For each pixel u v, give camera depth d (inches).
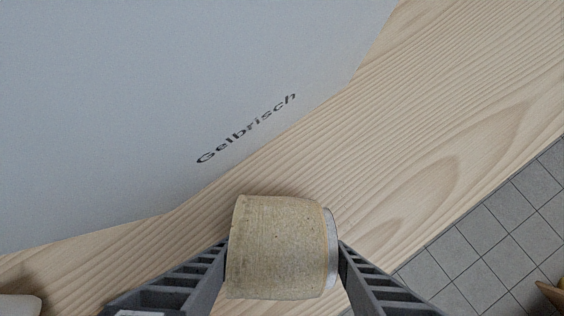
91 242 8.47
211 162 5.51
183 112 2.86
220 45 2.25
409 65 9.21
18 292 8.27
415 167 8.58
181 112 2.83
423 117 8.87
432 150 8.66
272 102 4.61
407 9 9.60
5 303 7.01
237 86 3.16
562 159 43.01
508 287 39.89
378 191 8.48
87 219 3.78
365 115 8.94
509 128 8.71
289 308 7.95
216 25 2.00
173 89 2.37
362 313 3.97
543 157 43.16
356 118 8.93
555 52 9.13
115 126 2.29
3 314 6.86
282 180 8.64
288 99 5.10
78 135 2.08
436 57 9.23
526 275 40.15
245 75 3.04
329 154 8.74
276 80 3.81
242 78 3.06
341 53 4.71
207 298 4.06
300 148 8.81
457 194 8.39
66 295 8.21
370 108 8.98
